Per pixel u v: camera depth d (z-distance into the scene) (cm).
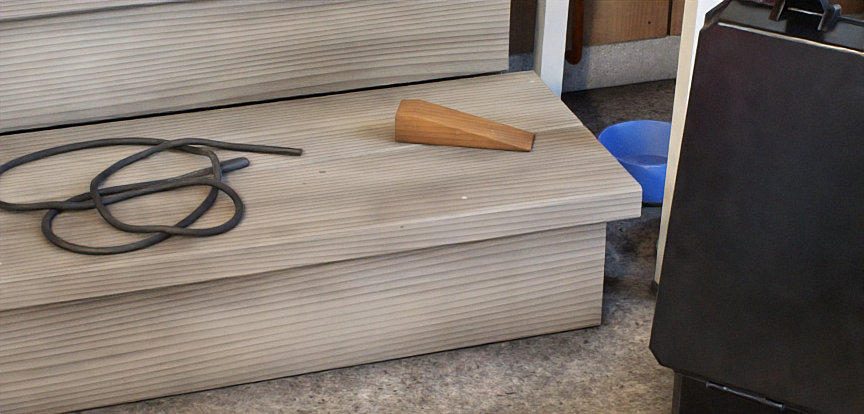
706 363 190.1
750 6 183.2
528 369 213.2
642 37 276.6
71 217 204.6
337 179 212.9
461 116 221.7
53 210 204.2
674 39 278.5
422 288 211.4
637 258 235.2
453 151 219.3
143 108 225.9
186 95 226.8
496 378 211.6
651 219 244.0
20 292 194.3
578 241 215.0
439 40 233.9
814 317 183.5
